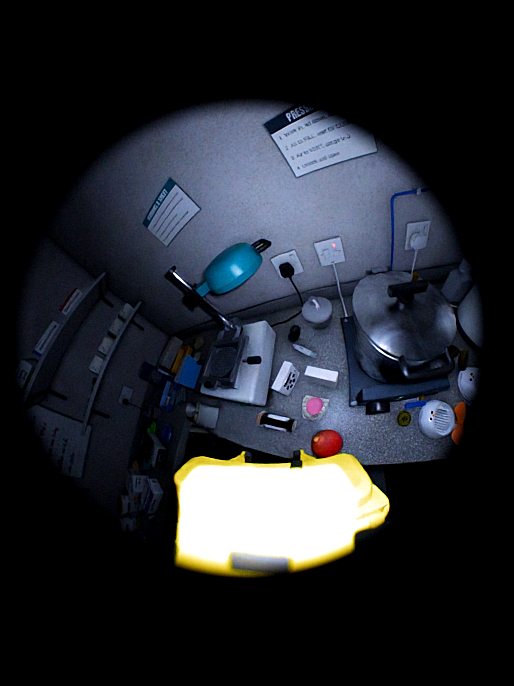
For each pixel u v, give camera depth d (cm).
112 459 43.0
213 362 44.7
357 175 10.6
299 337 45.8
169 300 68.7
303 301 50.4
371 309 17.2
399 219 13.1
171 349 92.6
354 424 21.8
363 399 18.1
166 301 69.9
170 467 41.2
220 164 15.7
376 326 15.7
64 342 34.1
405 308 12.2
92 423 42.6
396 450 11.5
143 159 10.8
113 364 67.8
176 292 62.1
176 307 73.4
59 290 33.5
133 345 84.1
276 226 29.8
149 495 27.5
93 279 55.4
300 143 8.9
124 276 54.7
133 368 81.1
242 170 17.0
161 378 82.3
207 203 25.7
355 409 23.7
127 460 51.7
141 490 33.4
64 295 37.1
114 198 18.3
